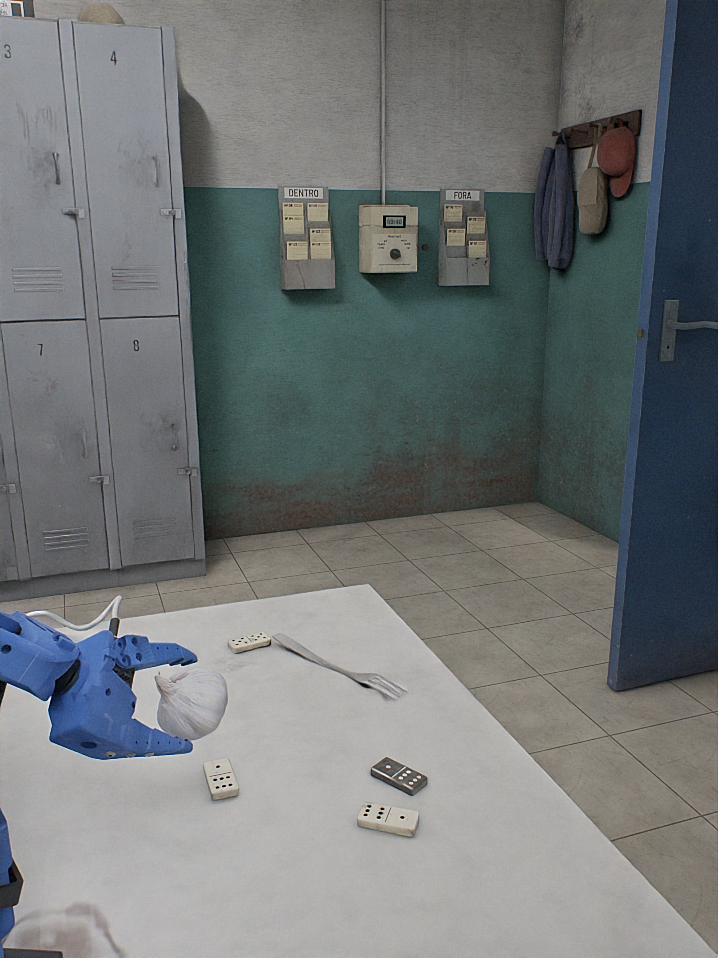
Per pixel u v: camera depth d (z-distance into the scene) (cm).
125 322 280.6
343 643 98.1
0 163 256.3
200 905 58.9
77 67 256.5
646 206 310.7
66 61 255.1
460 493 390.4
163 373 289.2
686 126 191.3
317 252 332.5
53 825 67.3
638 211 315.2
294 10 311.9
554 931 56.4
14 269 265.0
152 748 51.2
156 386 289.6
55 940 56.0
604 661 248.0
